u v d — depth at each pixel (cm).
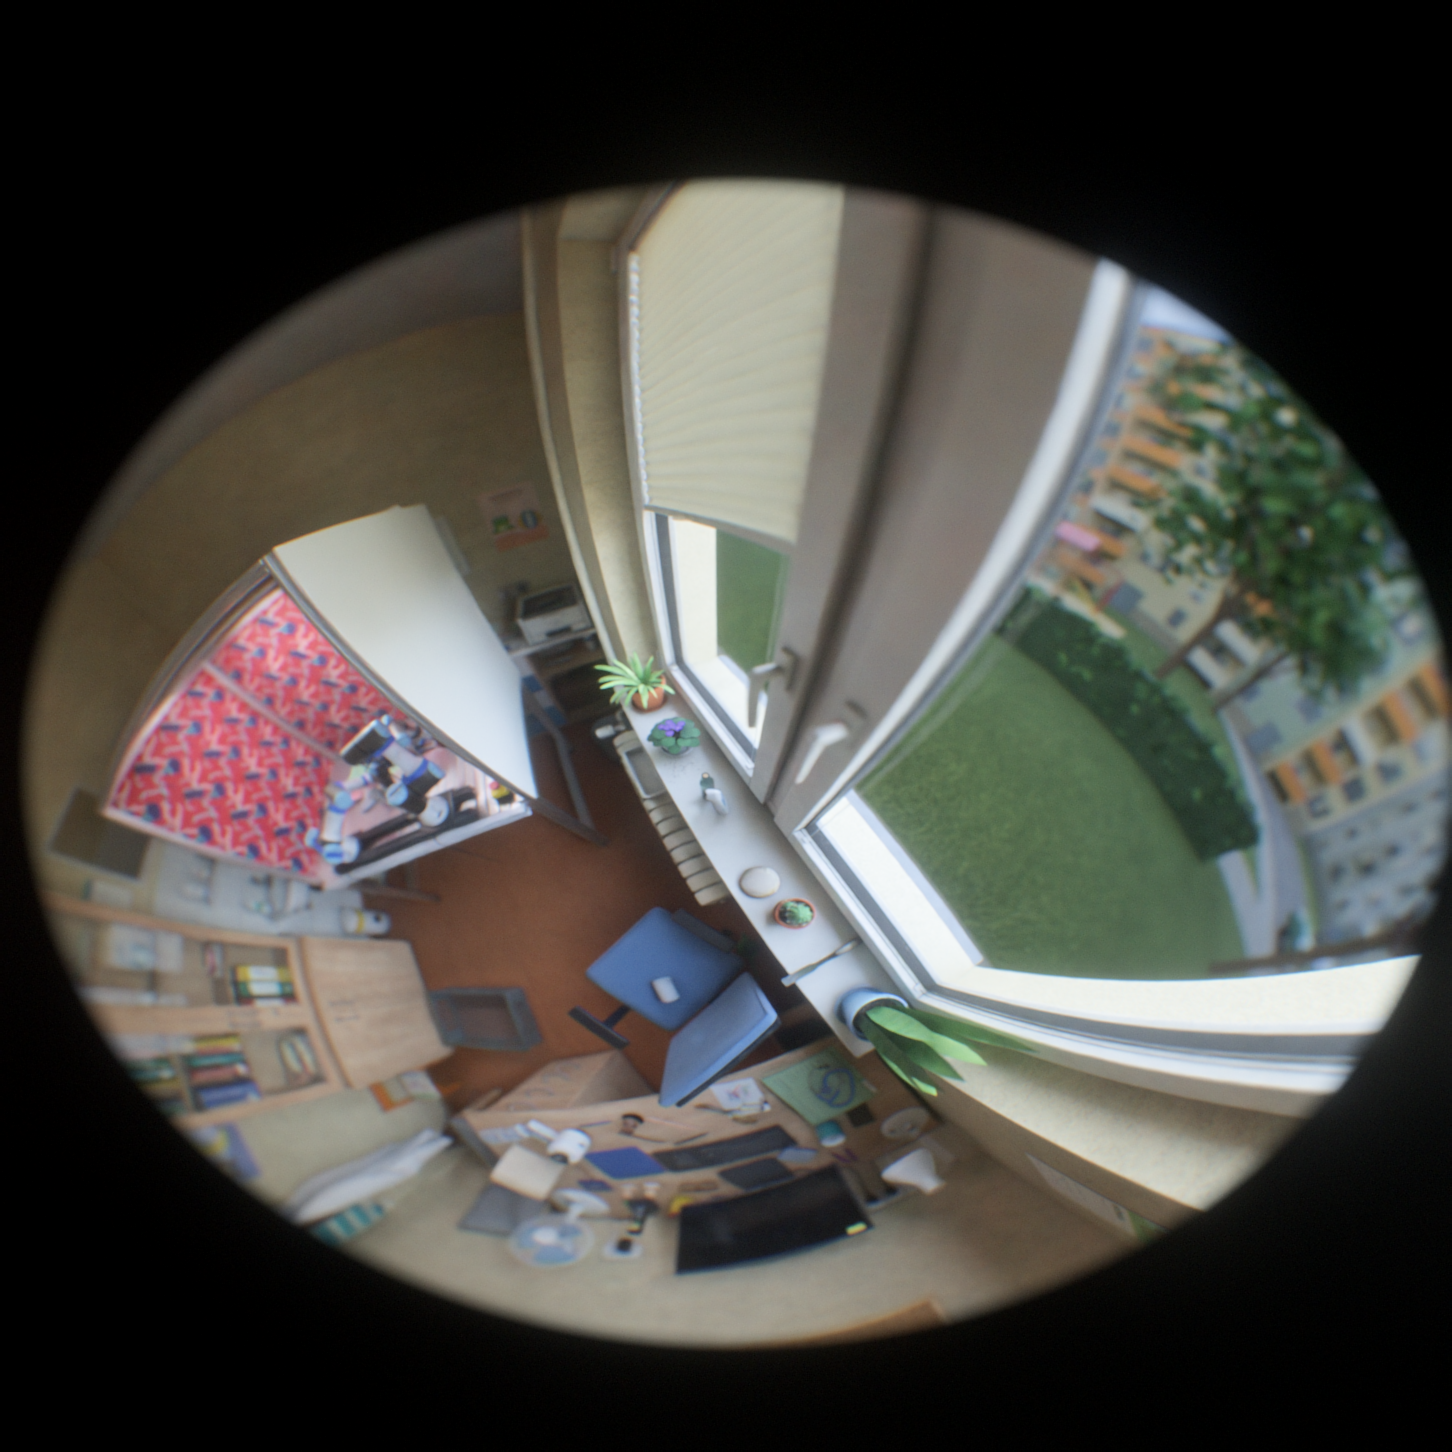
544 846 162.2
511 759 86.9
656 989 84.8
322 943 51.8
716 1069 41.6
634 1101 43.7
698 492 33.9
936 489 11.1
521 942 127.8
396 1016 60.7
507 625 155.9
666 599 79.2
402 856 75.8
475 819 87.5
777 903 71.3
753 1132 37.0
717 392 14.8
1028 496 7.4
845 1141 32.4
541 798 102.1
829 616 28.9
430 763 73.0
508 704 102.3
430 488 56.9
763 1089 49.3
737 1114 42.6
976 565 13.1
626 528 61.9
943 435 7.4
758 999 61.9
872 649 25.6
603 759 198.4
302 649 49.2
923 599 18.1
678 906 148.7
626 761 110.7
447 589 65.3
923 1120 33.6
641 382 18.6
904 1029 33.1
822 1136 32.0
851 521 18.4
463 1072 65.3
